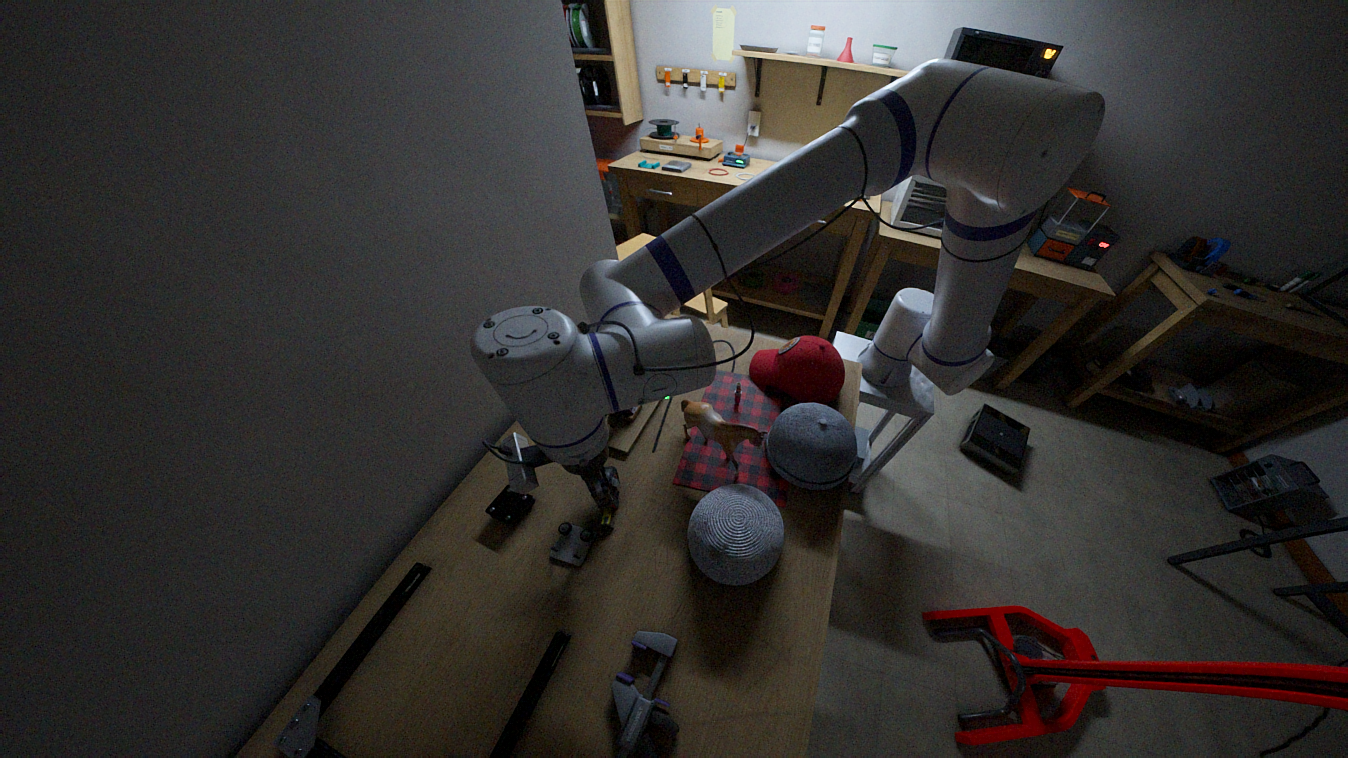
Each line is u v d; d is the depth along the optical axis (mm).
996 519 1568
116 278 226
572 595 513
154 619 284
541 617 491
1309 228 1335
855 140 401
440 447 573
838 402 796
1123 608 1328
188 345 269
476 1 396
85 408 228
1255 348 1788
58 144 198
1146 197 1494
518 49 473
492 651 459
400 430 497
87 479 236
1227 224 1439
